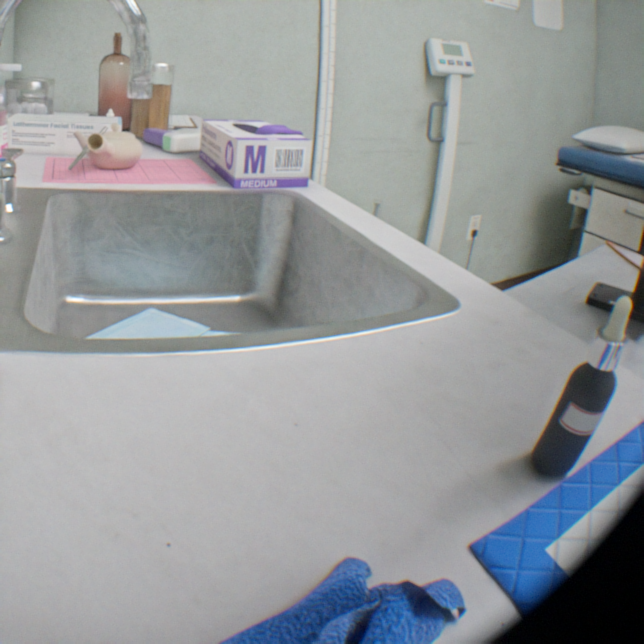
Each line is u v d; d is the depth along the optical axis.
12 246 0.498
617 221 1.159
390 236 0.517
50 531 0.157
